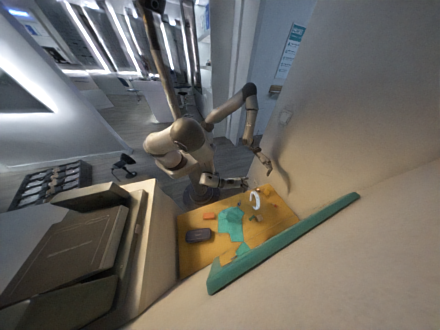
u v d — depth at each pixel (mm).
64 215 373
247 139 611
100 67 4075
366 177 403
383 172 363
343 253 94
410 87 287
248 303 93
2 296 201
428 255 57
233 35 1364
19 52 872
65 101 1154
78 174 1313
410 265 57
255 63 1572
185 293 230
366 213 157
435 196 109
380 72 324
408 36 274
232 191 1447
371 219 131
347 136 424
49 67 971
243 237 611
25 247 306
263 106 2199
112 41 3697
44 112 1105
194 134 242
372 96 347
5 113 1018
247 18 1131
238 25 1231
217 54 1450
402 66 291
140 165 1681
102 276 255
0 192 1212
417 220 88
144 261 303
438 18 240
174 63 4746
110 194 344
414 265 56
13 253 295
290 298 75
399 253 67
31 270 228
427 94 270
